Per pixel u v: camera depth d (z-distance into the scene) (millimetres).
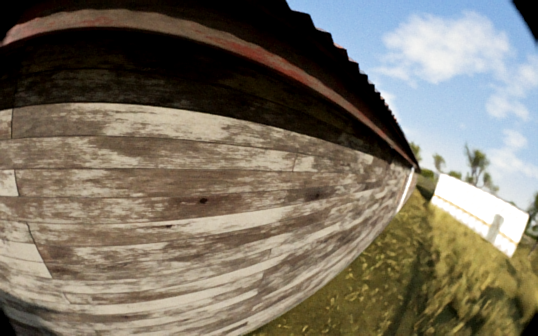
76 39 156
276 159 781
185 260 654
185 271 671
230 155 634
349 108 618
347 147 1166
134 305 527
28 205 159
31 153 157
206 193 623
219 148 597
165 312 659
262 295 1190
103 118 322
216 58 467
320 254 1576
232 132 606
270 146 735
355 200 1645
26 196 151
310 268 1567
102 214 388
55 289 220
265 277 1103
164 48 357
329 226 1436
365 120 742
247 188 736
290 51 373
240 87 559
